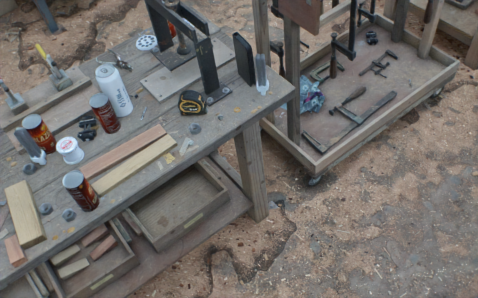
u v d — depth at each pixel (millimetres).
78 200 1226
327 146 2075
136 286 1803
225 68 1536
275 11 1909
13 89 2770
